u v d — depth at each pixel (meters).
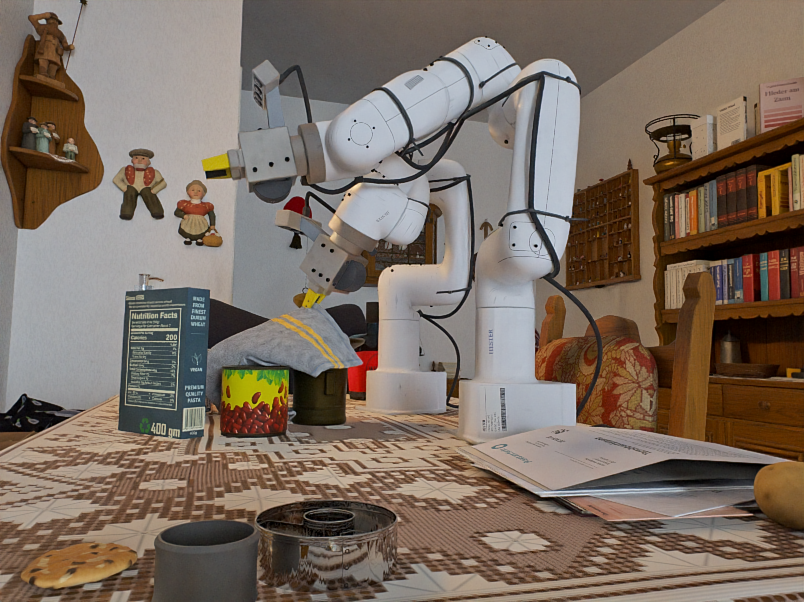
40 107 2.289
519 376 0.802
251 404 0.796
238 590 0.260
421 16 3.172
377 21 3.227
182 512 0.429
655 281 2.880
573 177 0.743
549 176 0.726
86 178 2.315
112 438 0.770
